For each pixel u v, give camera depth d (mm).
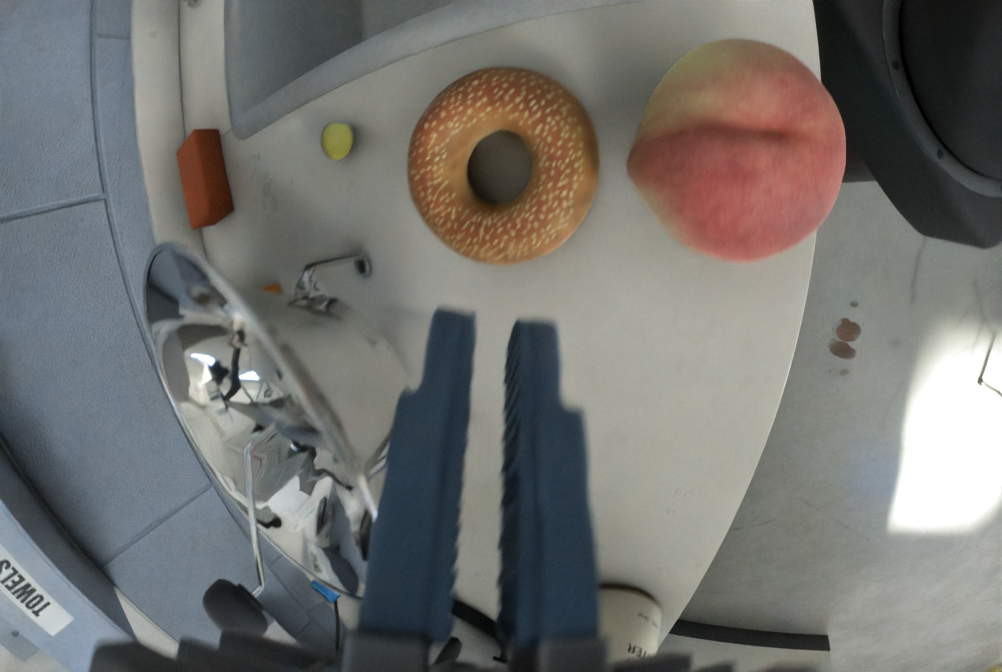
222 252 339
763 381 161
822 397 852
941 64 65
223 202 286
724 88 74
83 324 242
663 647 1387
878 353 719
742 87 71
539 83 128
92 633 157
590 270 182
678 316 170
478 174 186
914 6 63
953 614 695
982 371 525
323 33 292
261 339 96
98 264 250
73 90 172
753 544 1148
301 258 278
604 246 174
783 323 146
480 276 212
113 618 185
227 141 268
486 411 253
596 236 173
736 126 76
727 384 171
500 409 247
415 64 171
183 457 360
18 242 165
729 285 153
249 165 265
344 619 617
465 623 398
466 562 360
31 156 157
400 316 253
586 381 209
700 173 85
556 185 141
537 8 132
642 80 132
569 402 220
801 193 74
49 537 165
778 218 81
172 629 306
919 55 75
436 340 78
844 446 856
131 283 289
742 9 96
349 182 225
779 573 1136
